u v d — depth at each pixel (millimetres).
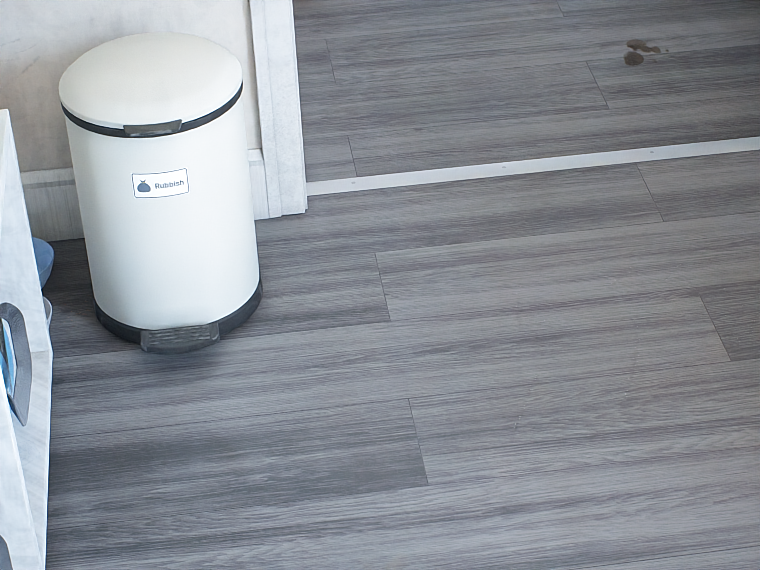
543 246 2684
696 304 2546
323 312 2565
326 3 3397
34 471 2219
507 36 3256
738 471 2247
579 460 2276
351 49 3237
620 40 3227
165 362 2481
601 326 2511
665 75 3111
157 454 2318
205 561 2149
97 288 2523
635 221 2731
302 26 3321
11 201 2287
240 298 2526
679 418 2338
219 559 2151
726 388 2386
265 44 2604
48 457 2268
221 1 2573
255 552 2159
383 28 3301
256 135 2707
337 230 2742
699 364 2431
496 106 3042
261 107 2663
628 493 2221
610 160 2876
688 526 2167
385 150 2935
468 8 3357
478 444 2310
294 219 2772
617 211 2756
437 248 2690
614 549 2139
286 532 2186
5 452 1951
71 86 2358
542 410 2362
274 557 2151
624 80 3102
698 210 2750
